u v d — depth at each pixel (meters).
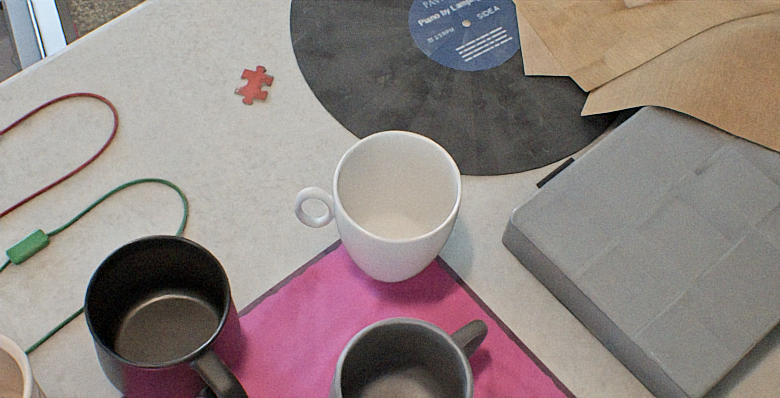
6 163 0.754
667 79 0.787
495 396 0.693
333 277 0.727
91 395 0.673
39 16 1.316
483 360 0.705
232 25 0.834
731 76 0.783
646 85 0.793
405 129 0.794
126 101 0.789
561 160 0.792
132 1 1.777
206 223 0.742
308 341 0.702
